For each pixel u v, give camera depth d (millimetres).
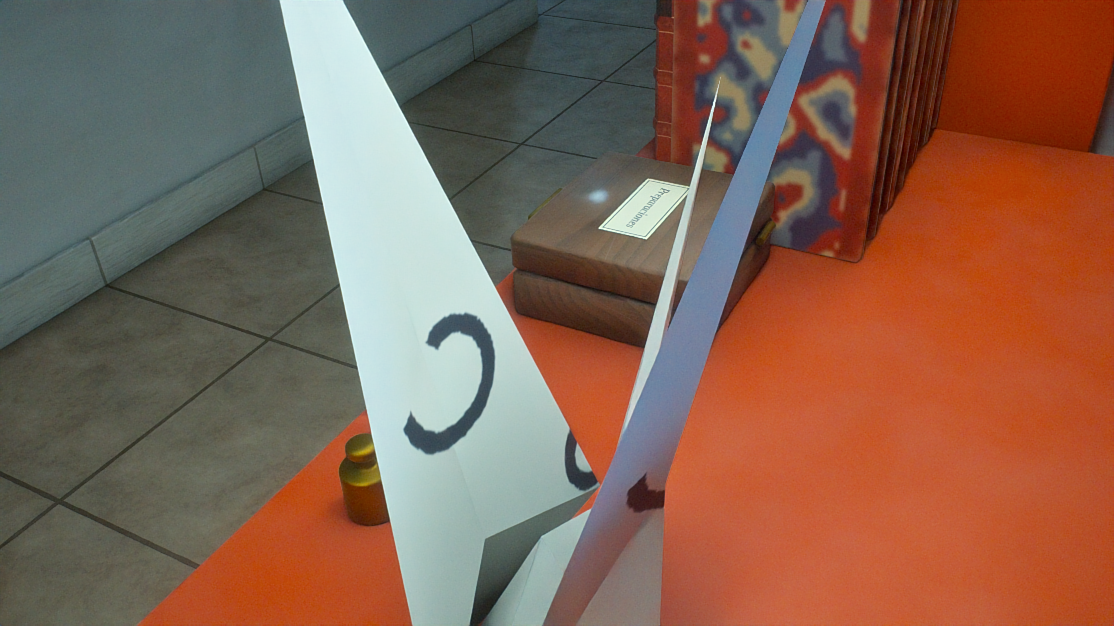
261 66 1671
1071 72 526
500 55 2242
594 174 457
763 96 436
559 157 1788
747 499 335
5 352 1351
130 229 1499
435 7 2064
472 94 2055
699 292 178
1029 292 431
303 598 308
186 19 1513
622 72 2124
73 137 1389
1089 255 454
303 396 1245
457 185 1712
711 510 332
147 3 1445
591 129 1885
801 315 423
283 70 1719
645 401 185
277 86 1715
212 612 305
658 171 457
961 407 370
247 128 1676
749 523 326
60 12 1328
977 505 329
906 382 383
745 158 165
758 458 351
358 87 211
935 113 566
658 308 301
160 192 1546
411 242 226
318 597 308
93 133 1416
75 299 1442
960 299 429
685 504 334
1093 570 304
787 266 456
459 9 2142
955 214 490
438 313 234
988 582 302
